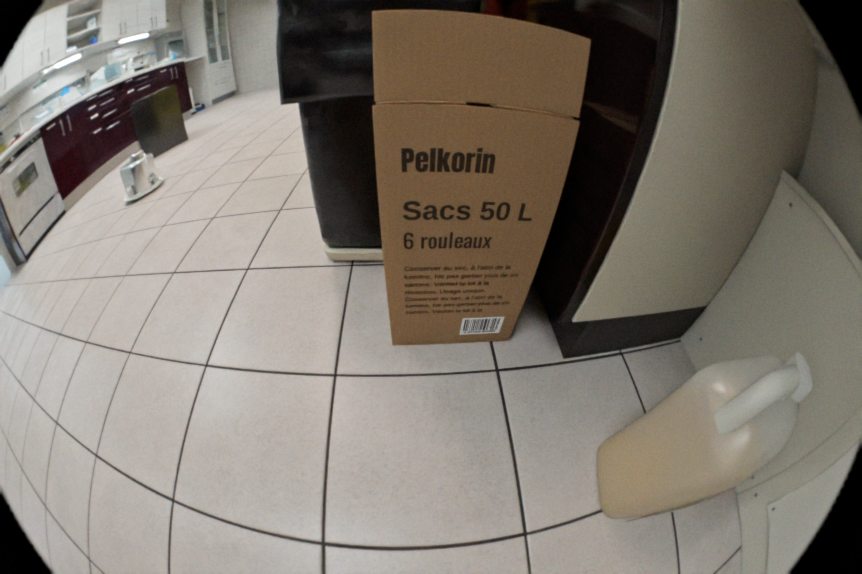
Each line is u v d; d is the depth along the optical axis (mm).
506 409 382
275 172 952
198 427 326
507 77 199
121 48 1291
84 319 430
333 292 536
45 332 358
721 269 308
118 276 558
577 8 205
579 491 283
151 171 951
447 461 329
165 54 2033
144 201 904
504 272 356
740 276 290
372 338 466
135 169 843
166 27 1887
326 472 313
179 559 165
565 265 345
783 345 181
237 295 523
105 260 613
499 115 223
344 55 309
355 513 276
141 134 1269
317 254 614
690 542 168
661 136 180
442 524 269
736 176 193
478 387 407
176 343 429
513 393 398
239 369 410
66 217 1007
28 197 569
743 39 75
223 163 1094
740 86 116
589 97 243
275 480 294
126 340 414
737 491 185
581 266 307
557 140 237
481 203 286
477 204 287
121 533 144
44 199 768
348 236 544
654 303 351
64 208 1033
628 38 154
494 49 182
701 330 386
